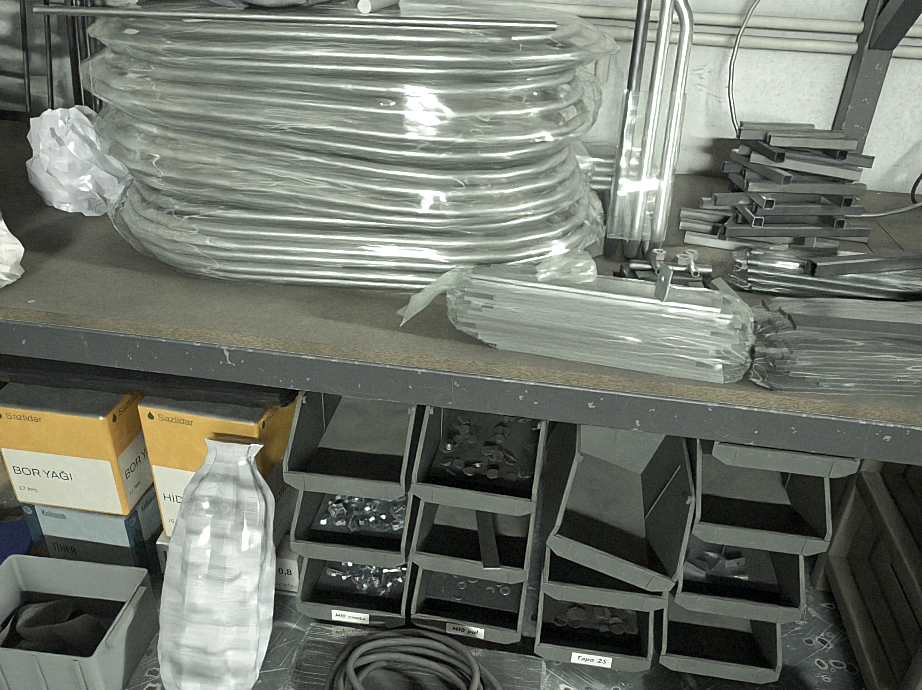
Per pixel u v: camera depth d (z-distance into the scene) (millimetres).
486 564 1303
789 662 1440
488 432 1456
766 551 1427
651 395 825
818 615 1543
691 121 1487
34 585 1431
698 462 1226
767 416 813
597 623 1458
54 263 1018
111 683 1278
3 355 1377
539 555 1657
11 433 1371
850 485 1479
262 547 1277
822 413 805
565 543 1146
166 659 1387
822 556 1580
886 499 1372
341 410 1544
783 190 1109
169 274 1003
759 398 808
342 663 1339
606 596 1276
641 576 1154
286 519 1524
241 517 1268
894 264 981
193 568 1272
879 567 1528
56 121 1146
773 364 794
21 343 923
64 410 1335
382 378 866
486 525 1427
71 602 1442
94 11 878
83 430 1343
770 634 1379
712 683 1392
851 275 984
